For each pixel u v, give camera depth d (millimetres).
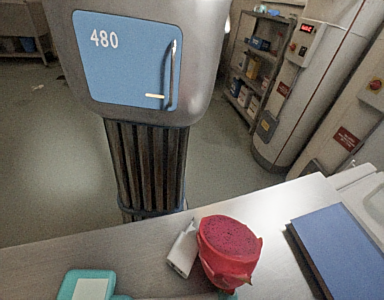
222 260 160
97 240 217
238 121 2446
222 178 1566
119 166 442
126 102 278
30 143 1394
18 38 2379
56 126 1627
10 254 180
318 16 986
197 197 1362
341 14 881
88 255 202
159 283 198
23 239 874
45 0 190
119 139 390
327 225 283
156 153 413
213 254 165
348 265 233
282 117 1408
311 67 1106
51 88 2158
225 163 1725
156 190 500
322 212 304
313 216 293
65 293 153
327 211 308
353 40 911
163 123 326
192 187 1426
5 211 952
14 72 2319
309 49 1035
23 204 1012
